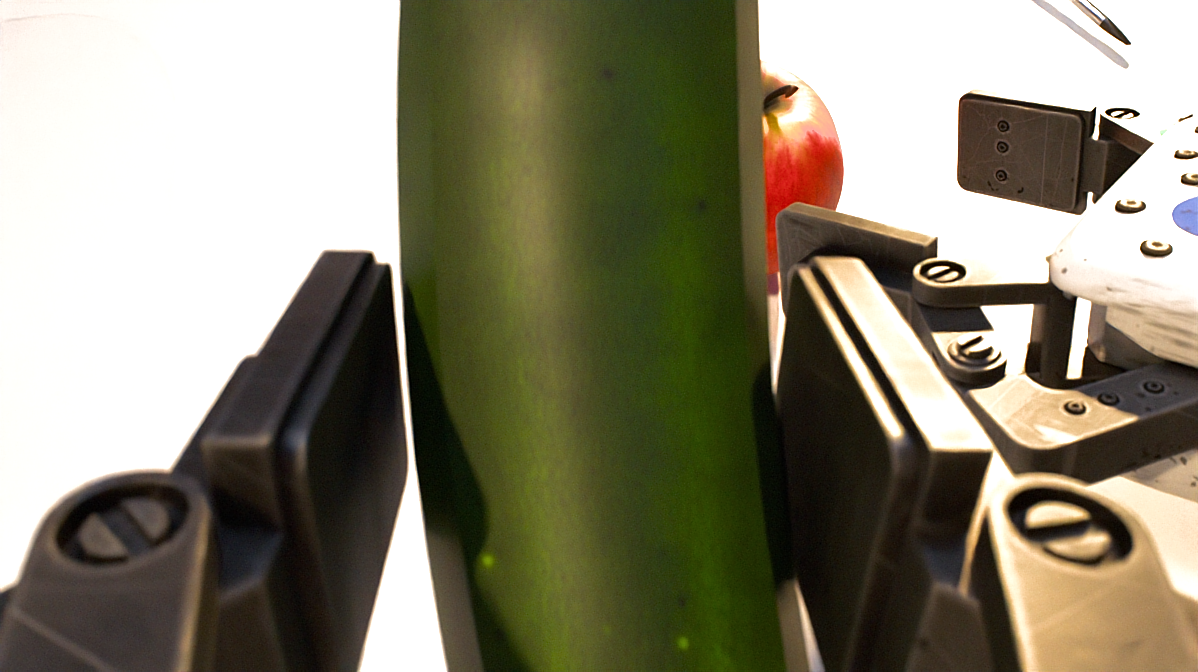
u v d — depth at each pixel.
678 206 0.090
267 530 0.066
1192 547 0.250
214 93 0.316
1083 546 0.059
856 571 0.075
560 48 0.088
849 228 0.194
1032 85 0.378
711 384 0.090
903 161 0.336
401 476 0.105
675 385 0.088
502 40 0.089
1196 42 0.425
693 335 0.089
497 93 0.089
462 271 0.090
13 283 0.257
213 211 0.283
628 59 0.089
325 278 0.088
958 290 0.171
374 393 0.090
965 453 0.065
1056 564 0.057
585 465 0.085
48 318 0.251
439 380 0.091
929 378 0.074
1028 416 0.146
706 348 0.090
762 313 0.099
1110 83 0.388
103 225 0.274
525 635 0.084
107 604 0.051
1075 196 0.241
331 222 0.285
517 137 0.088
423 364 0.094
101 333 0.251
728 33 0.095
